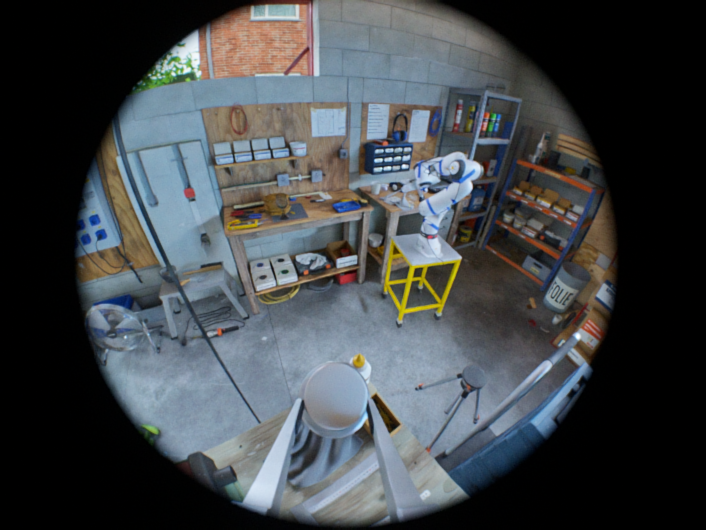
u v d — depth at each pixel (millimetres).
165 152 1477
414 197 2163
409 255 1688
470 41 1951
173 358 1691
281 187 2051
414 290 2391
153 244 1764
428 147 2440
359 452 618
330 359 1761
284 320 2051
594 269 1949
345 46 1640
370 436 654
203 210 1803
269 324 2011
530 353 1775
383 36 1690
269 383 1592
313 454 604
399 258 2469
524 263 2532
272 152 1786
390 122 2122
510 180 2449
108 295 1877
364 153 2192
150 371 1579
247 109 1619
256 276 2064
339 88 1805
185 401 1436
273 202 1736
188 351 1753
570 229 2316
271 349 1815
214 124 1583
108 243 1537
